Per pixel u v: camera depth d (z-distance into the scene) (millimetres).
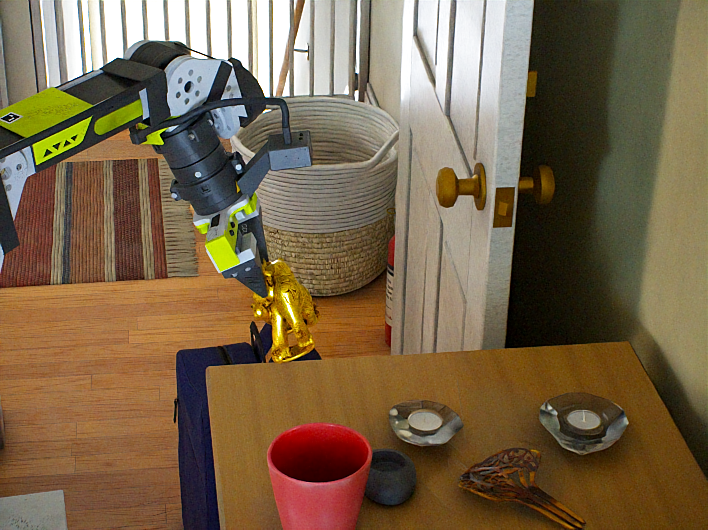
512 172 1823
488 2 1813
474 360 1851
